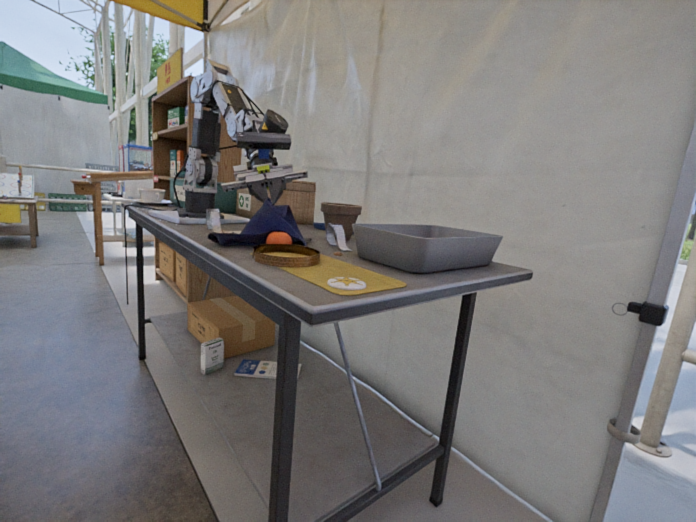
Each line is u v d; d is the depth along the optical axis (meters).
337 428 0.942
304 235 0.996
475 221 1.103
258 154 0.843
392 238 0.639
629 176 0.781
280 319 0.484
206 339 1.305
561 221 0.907
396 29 1.302
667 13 0.723
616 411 0.832
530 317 0.973
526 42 0.960
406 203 1.307
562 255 0.903
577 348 0.882
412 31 1.249
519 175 0.991
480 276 0.662
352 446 0.881
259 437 0.882
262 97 2.115
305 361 1.288
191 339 1.377
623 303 0.799
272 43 2.029
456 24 1.108
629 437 0.776
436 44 1.172
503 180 1.026
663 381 1.248
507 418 1.034
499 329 1.048
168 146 2.613
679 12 0.707
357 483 0.771
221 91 0.929
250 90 2.246
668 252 0.710
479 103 1.068
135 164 3.994
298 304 0.422
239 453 0.824
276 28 1.991
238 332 1.270
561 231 0.906
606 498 0.818
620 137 0.796
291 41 1.859
